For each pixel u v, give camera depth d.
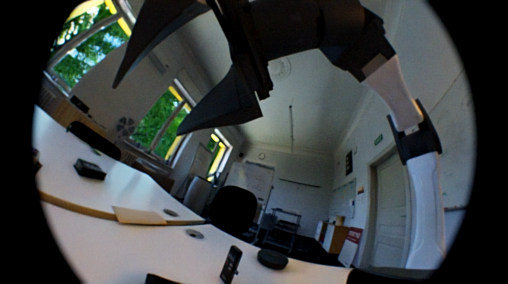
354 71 0.112
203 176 3.192
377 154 1.552
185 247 0.241
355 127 2.713
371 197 1.488
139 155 1.949
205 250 0.274
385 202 1.180
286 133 4.535
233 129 5.396
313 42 0.073
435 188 0.056
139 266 0.094
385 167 1.409
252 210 1.028
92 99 0.901
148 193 0.467
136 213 0.237
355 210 1.886
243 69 0.066
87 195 0.123
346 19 0.051
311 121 3.500
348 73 1.830
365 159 2.005
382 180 1.420
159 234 0.232
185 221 0.421
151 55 1.651
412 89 0.704
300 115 3.461
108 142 0.530
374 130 1.752
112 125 1.346
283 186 4.617
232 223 0.967
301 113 3.375
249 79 0.073
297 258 1.575
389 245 0.727
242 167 2.749
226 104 0.099
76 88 0.583
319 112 3.072
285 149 5.441
